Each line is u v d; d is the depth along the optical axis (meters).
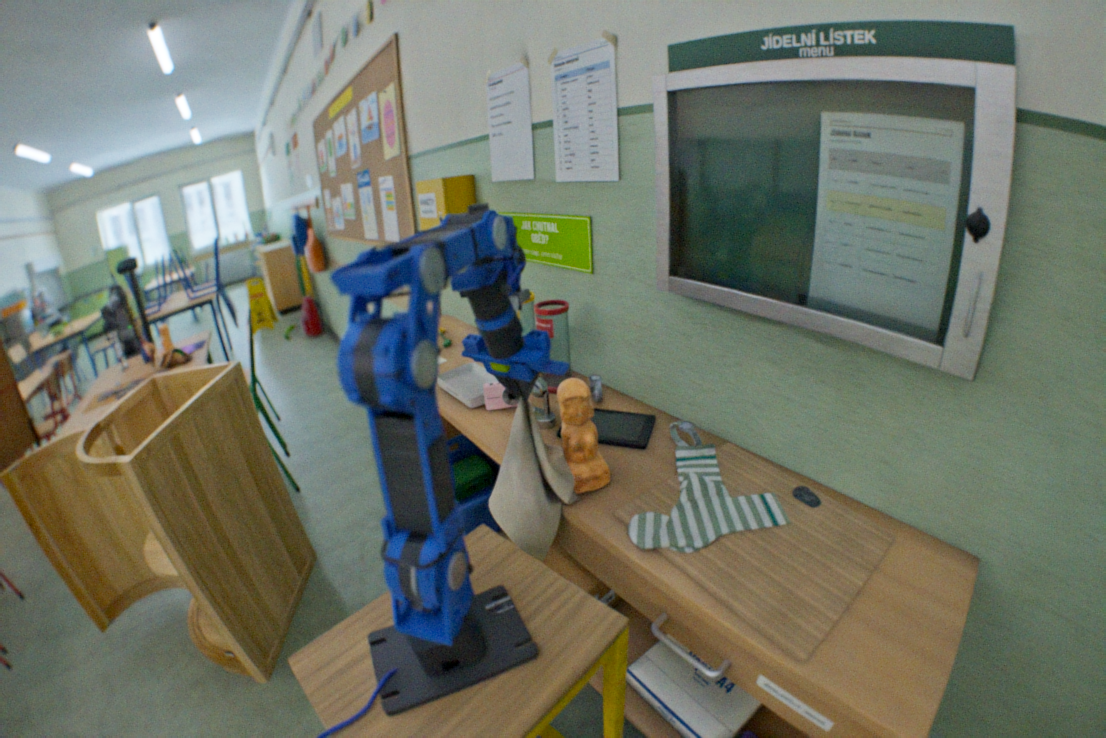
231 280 8.365
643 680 0.962
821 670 0.440
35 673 0.868
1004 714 0.493
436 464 0.438
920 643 0.434
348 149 2.256
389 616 0.582
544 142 1.033
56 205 5.163
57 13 1.226
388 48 1.519
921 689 0.381
